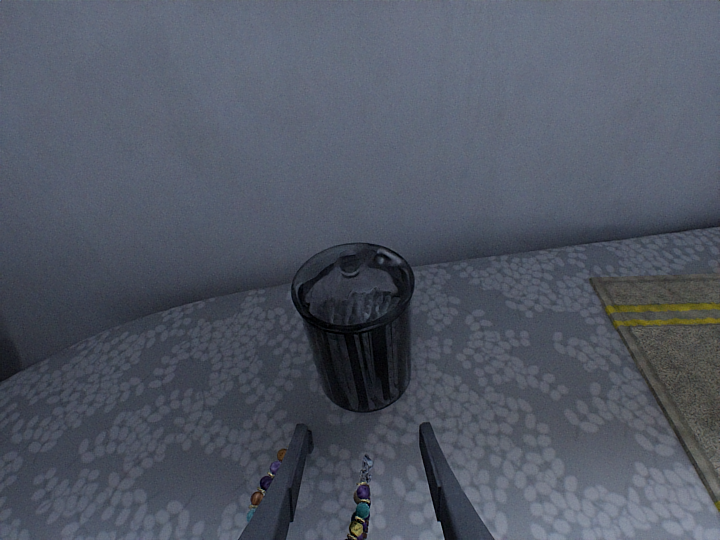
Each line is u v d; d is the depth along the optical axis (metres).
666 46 0.307
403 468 0.260
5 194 0.346
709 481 0.231
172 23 0.271
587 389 0.286
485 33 0.291
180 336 0.366
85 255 0.399
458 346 0.326
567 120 0.343
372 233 0.410
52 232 0.377
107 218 0.372
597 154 0.368
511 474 0.250
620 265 0.373
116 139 0.322
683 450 0.249
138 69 0.289
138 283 0.430
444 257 0.441
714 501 0.226
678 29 0.299
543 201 0.400
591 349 0.310
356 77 0.305
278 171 0.354
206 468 0.273
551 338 0.322
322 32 0.283
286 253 0.419
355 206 0.386
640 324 0.318
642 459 0.248
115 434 0.299
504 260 0.395
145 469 0.277
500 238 0.429
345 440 0.278
